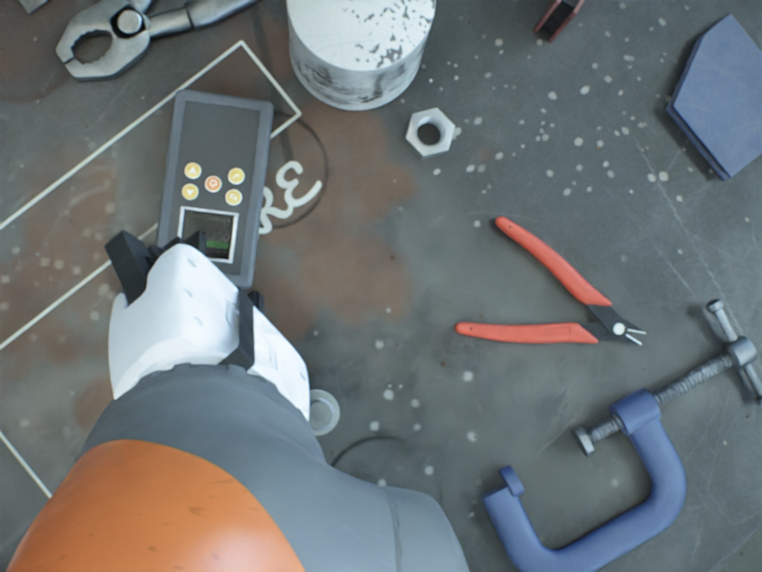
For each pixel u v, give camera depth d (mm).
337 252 882
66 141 872
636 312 895
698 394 895
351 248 882
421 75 894
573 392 888
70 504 409
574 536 882
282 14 889
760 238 906
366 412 876
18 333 859
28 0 869
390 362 880
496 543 878
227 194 851
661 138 905
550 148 898
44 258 865
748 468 895
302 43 774
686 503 890
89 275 867
